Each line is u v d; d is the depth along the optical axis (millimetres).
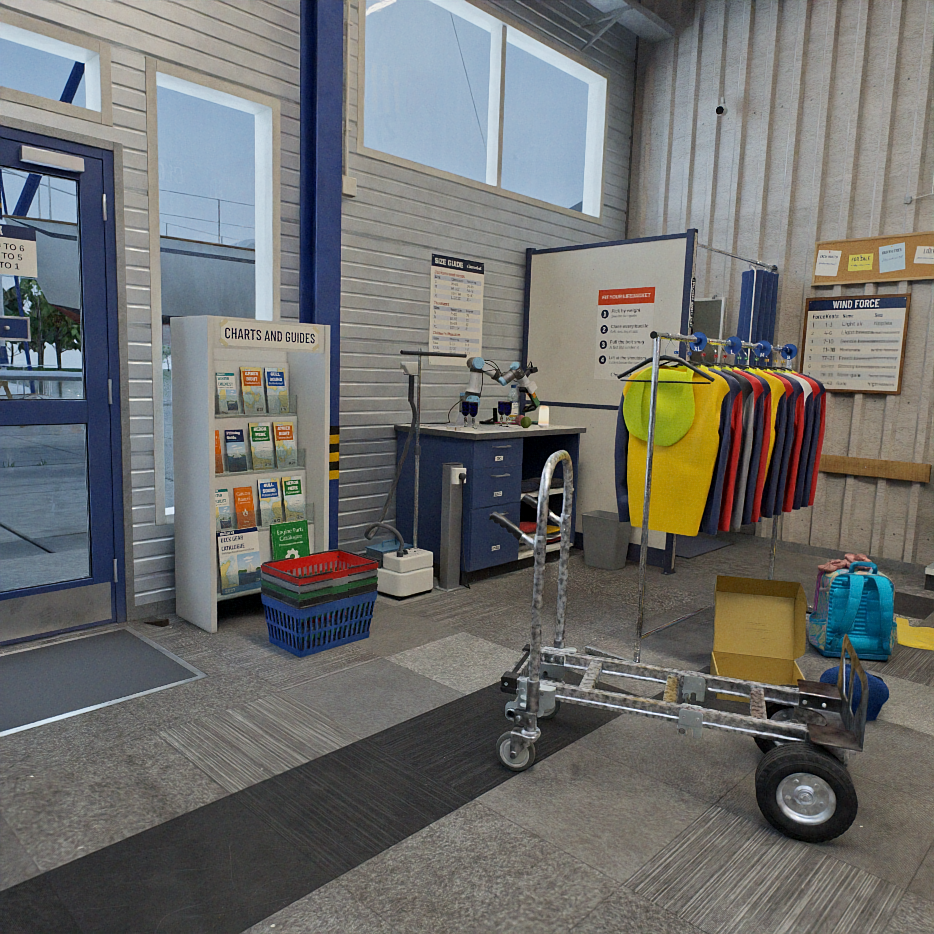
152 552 3613
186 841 1936
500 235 5147
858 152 5005
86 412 3328
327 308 3994
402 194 4479
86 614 3426
